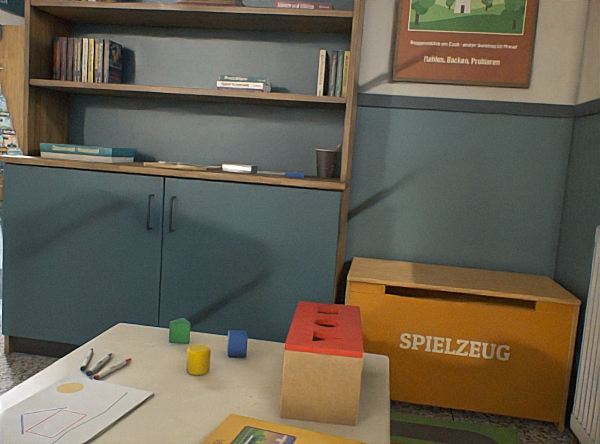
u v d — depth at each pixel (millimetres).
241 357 1023
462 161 2289
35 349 2261
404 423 1899
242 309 2055
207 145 2432
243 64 2372
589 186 1973
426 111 2290
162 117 2450
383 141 2329
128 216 2087
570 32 2177
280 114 2369
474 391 1965
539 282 2117
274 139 2384
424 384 1990
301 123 2360
